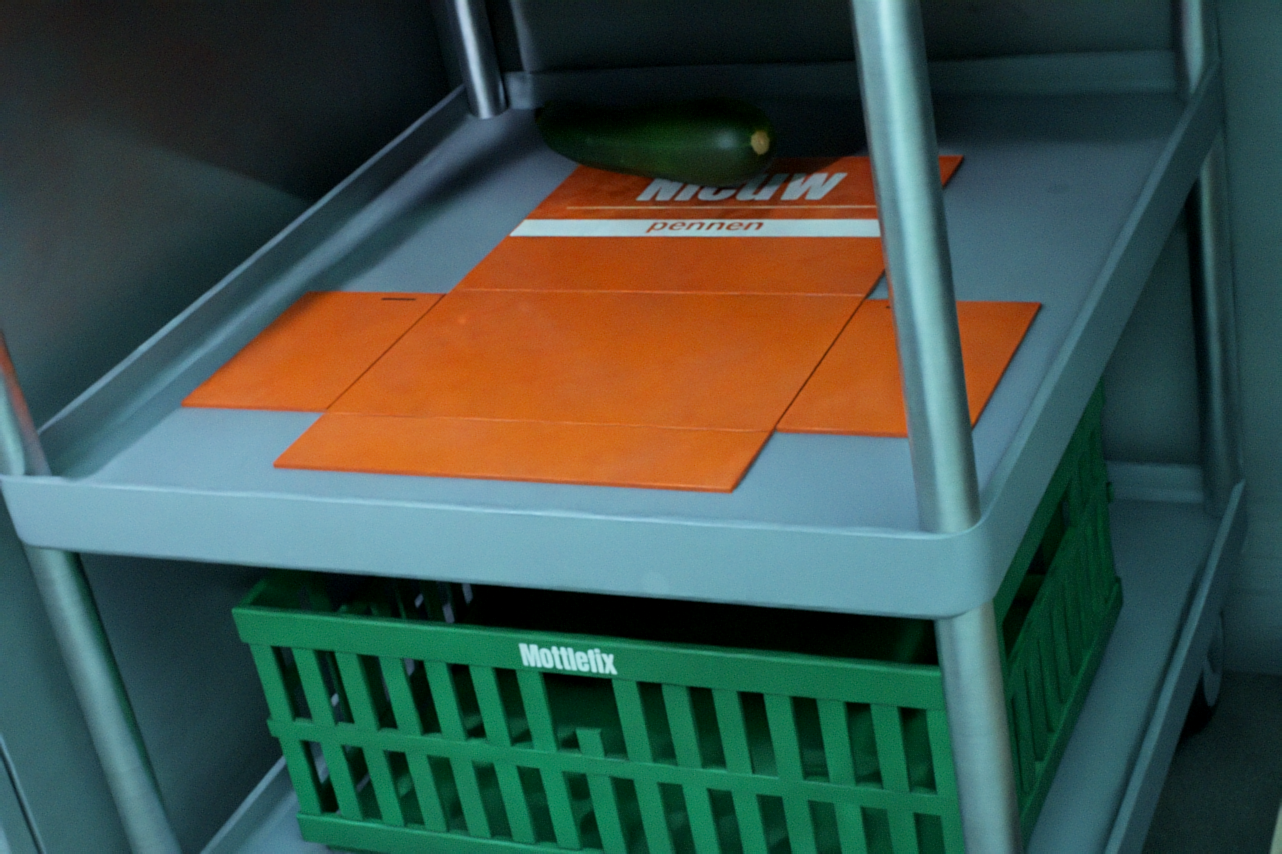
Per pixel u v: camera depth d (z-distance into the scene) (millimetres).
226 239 1301
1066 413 981
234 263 1309
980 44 1357
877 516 932
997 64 1334
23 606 1154
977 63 1339
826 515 940
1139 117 1268
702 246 1210
